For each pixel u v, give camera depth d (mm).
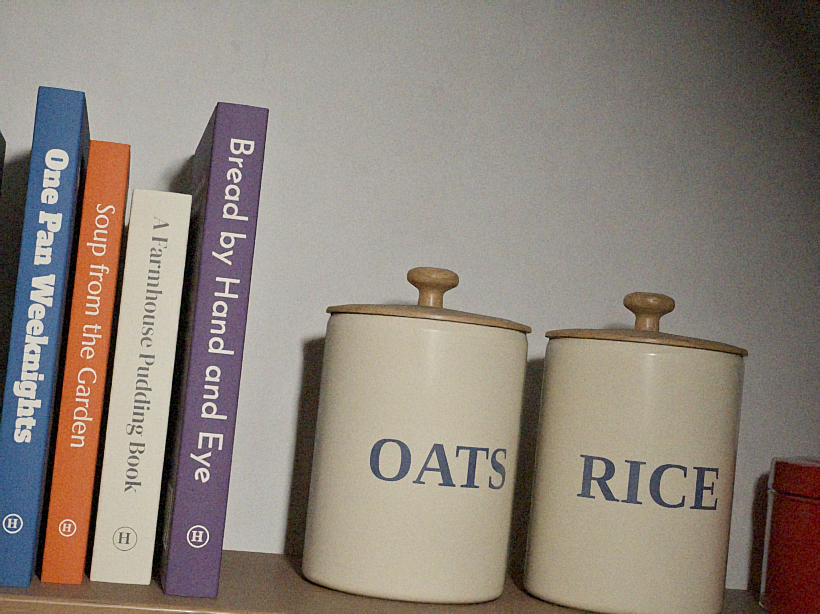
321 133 919
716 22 972
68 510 710
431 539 755
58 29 890
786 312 976
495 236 939
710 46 971
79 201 778
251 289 908
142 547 731
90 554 818
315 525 785
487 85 941
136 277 734
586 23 955
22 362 690
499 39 943
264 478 907
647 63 962
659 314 835
